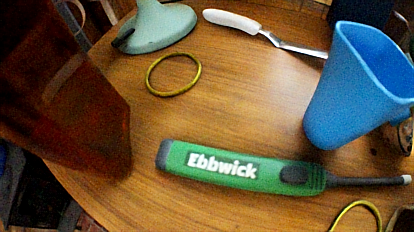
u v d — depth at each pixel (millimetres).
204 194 127
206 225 113
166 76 199
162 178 137
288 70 183
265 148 140
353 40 82
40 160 600
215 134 153
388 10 107
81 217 825
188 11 248
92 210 123
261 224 108
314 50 178
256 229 106
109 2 408
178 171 120
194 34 239
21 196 387
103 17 677
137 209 124
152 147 154
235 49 210
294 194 102
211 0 303
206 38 230
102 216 120
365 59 90
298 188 100
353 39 82
